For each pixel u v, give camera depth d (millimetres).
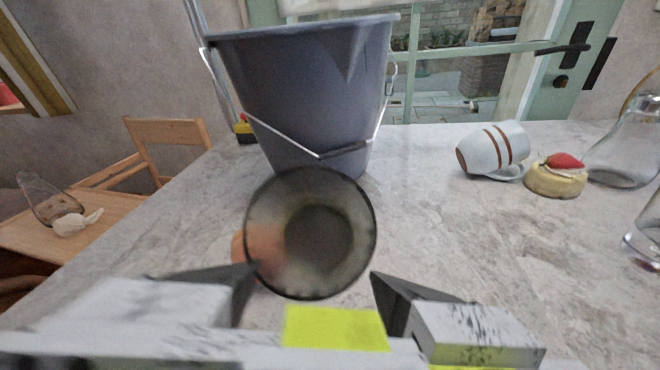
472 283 291
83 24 872
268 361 53
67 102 929
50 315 306
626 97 750
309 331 63
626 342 229
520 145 406
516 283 286
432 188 451
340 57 298
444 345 81
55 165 1343
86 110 1092
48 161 1332
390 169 519
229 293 91
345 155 410
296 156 398
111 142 1181
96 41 901
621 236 327
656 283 271
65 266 373
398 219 392
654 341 227
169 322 72
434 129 669
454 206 405
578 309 256
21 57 826
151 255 375
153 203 493
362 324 68
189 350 64
